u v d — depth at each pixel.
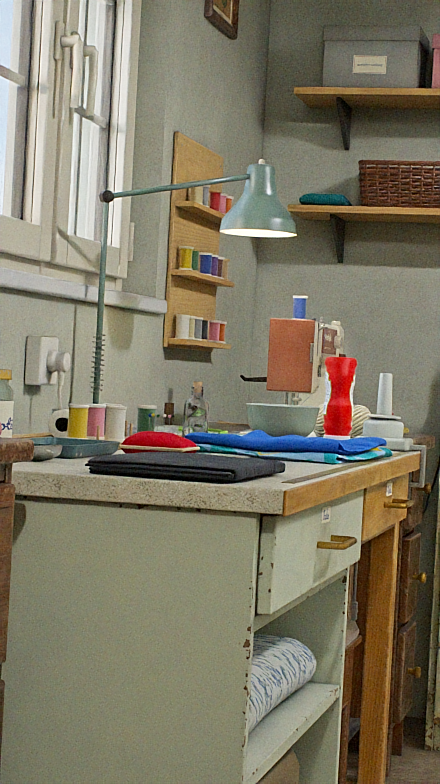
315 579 2.043
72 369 3.015
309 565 1.998
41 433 2.697
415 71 4.133
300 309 3.438
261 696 2.044
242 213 3.081
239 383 4.312
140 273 3.520
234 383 4.258
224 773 1.787
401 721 3.870
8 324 2.694
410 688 3.824
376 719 2.889
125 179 3.436
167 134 3.532
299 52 4.404
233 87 4.073
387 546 2.884
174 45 3.546
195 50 3.712
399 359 4.339
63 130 3.053
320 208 4.177
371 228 4.357
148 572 1.807
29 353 2.773
